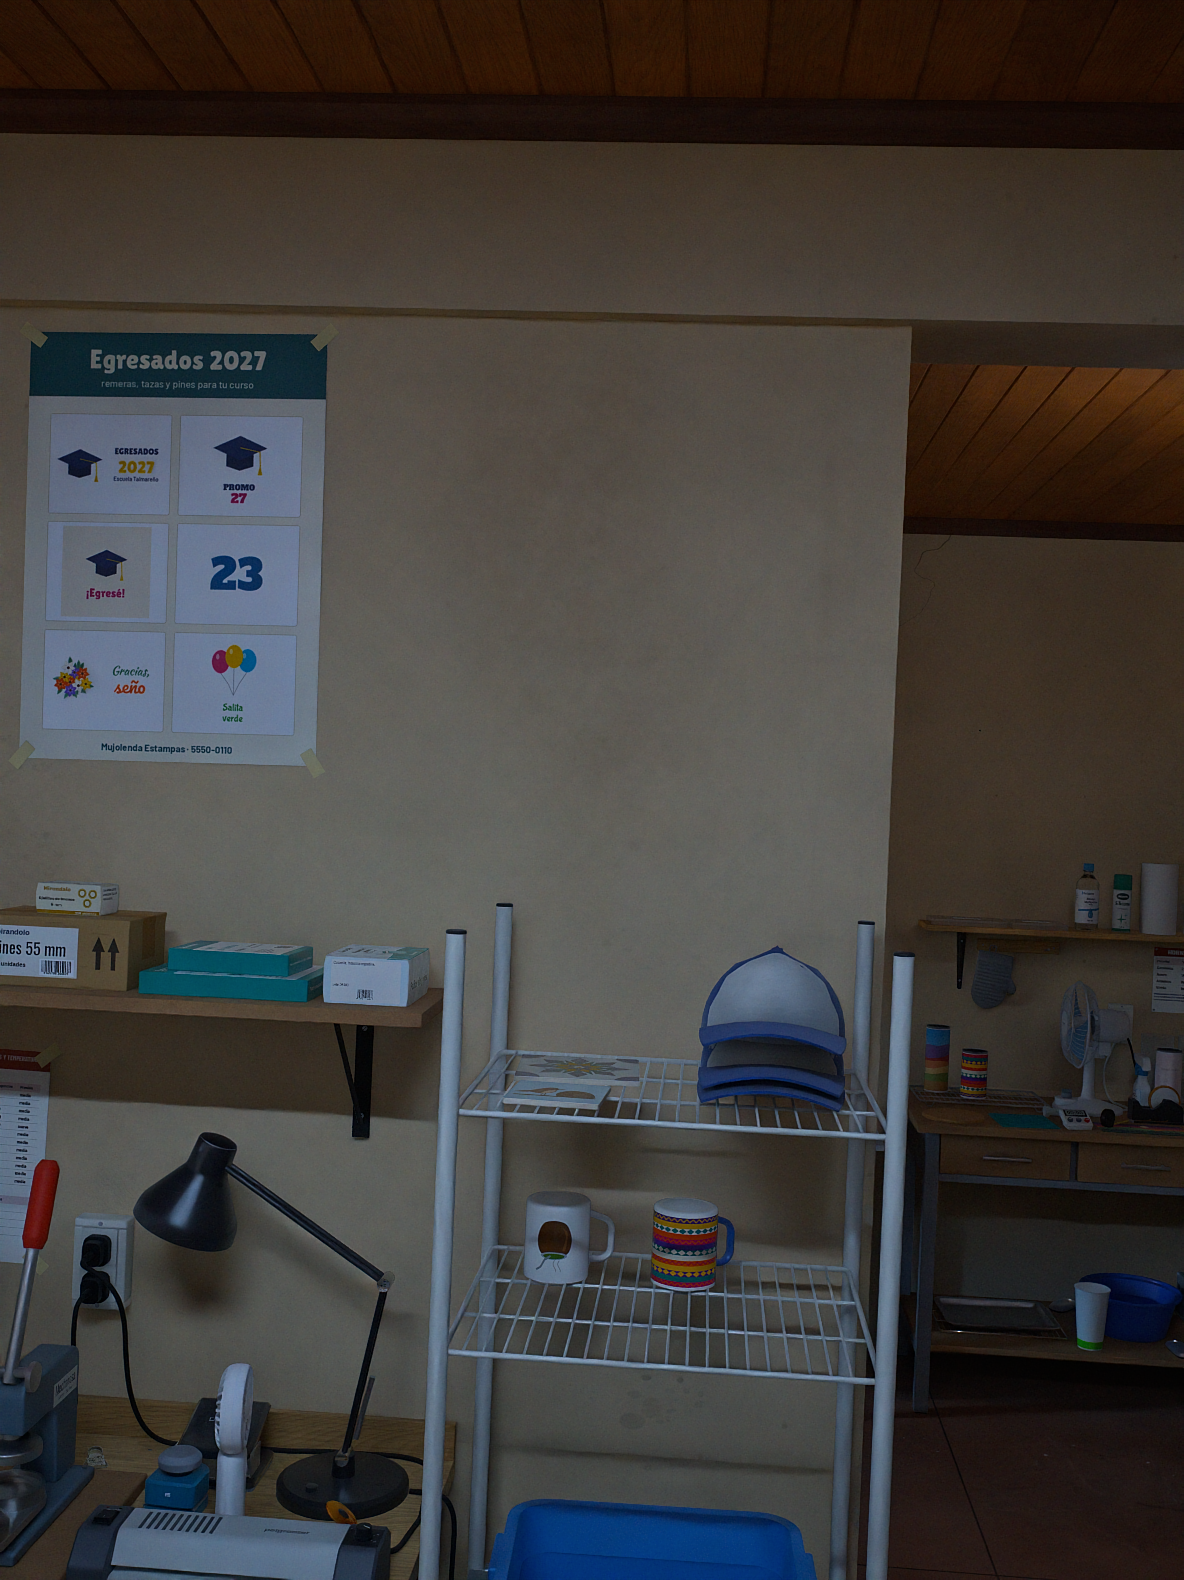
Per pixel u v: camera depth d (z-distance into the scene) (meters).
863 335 2.096
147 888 2.166
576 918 2.124
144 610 2.163
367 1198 2.145
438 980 2.137
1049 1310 4.870
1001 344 2.156
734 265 2.078
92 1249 2.107
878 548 2.095
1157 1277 5.004
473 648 2.133
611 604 2.120
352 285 2.114
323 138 2.117
